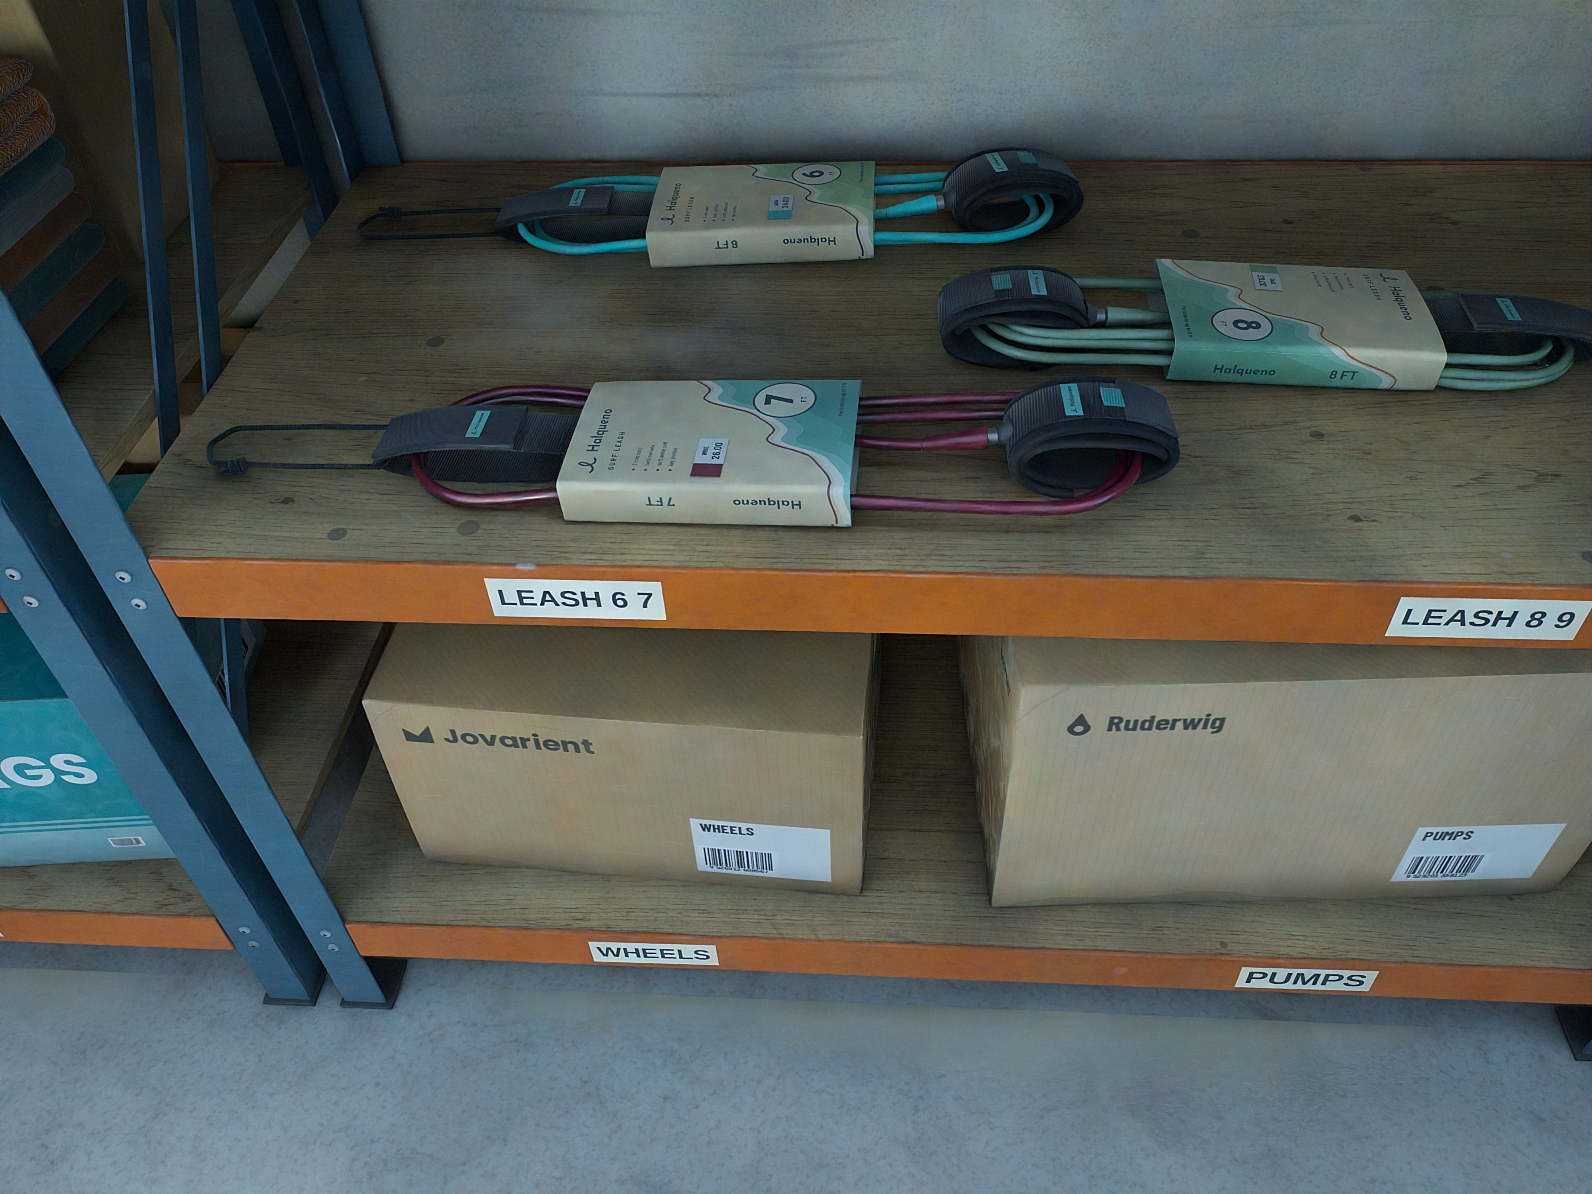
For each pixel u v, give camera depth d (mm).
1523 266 889
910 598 688
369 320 882
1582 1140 958
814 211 906
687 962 982
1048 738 825
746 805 910
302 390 822
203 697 788
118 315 897
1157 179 1000
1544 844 916
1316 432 758
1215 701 799
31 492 705
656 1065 1022
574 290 903
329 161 1077
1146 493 721
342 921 975
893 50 983
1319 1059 1010
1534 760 846
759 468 695
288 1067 1030
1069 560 683
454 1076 1020
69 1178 971
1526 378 768
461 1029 1050
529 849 987
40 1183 968
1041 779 856
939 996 1058
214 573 707
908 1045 1028
